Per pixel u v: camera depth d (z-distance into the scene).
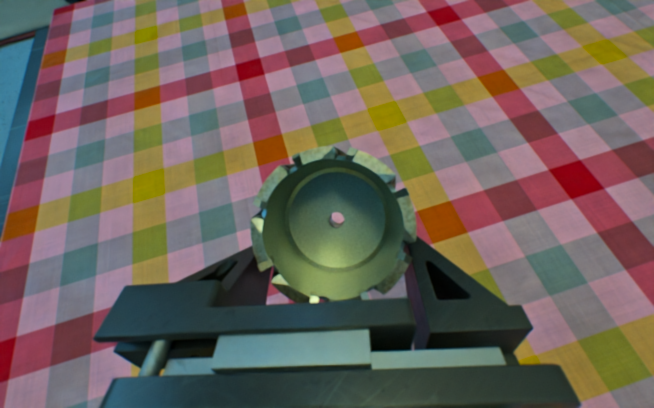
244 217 0.335
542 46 0.413
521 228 0.302
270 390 0.063
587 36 0.414
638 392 0.236
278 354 0.071
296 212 0.151
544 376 0.059
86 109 0.435
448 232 0.307
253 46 0.466
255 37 0.476
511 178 0.328
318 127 0.383
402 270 0.107
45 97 0.454
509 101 0.375
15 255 0.338
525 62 0.402
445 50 0.426
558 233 0.297
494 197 0.320
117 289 0.310
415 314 0.115
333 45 0.451
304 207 0.150
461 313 0.095
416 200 0.326
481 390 0.058
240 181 0.356
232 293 0.094
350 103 0.396
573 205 0.308
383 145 0.362
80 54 0.495
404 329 0.073
